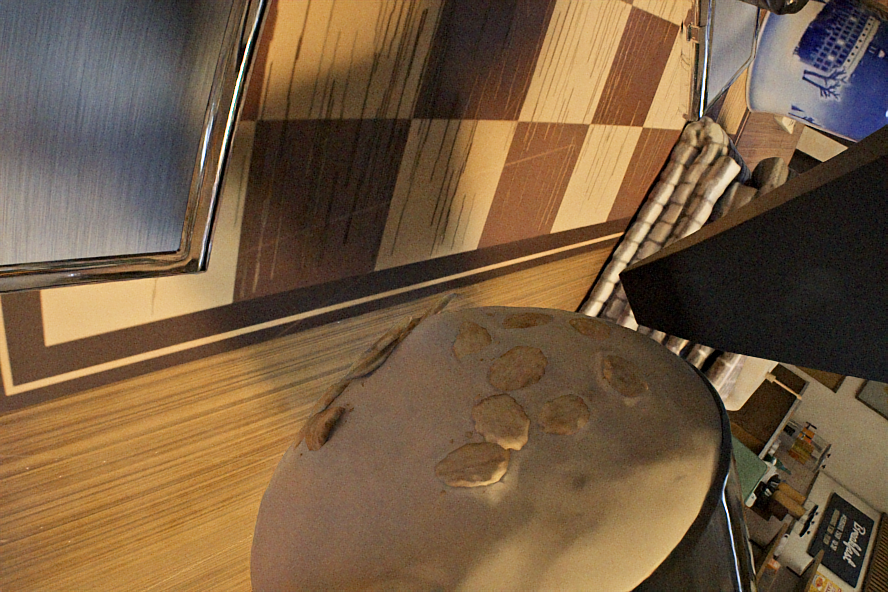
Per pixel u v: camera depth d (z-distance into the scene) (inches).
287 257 5.73
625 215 10.87
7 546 4.85
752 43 10.23
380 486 2.69
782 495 164.73
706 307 3.42
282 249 5.63
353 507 2.71
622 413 2.72
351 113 5.36
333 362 7.10
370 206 6.17
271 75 4.58
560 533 2.35
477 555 2.34
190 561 7.10
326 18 4.64
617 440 2.61
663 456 2.58
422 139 6.18
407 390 3.10
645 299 3.79
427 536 2.46
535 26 6.45
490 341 3.21
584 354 3.07
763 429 162.16
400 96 5.66
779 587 144.31
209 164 4.19
